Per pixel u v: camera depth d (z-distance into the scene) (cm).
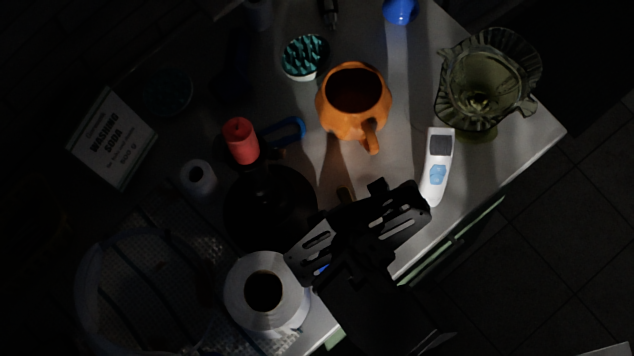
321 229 72.6
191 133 99.9
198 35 100.8
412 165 102.8
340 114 93.1
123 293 96.9
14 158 89.3
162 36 95.8
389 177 102.3
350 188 101.6
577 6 200.4
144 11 86.4
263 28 101.5
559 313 191.7
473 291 189.9
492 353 189.0
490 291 190.4
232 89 96.8
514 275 191.4
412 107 103.5
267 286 99.3
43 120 88.3
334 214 71.8
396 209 74.6
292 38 102.7
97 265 91.7
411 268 128.3
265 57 102.0
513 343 189.8
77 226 97.0
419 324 59.5
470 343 188.7
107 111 86.0
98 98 83.3
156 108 96.2
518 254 192.0
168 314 97.3
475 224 146.1
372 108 93.3
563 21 199.3
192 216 98.7
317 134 101.8
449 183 103.1
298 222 97.7
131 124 91.4
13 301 95.0
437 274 178.6
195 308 97.8
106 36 84.3
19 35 67.2
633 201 196.7
